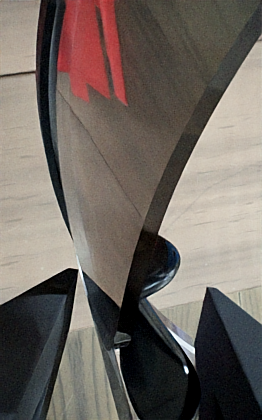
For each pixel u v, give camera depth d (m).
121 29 0.132
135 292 0.124
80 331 1.270
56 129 0.163
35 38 0.399
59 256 0.413
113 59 0.133
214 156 0.435
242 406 0.151
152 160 0.119
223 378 0.162
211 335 0.172
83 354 1.274
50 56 0.163
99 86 0.136
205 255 0.438
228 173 0.438
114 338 0.128
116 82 0.131
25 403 0.141
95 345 1.279
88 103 0.140
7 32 0.395
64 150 0.156
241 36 0.110
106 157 0.132
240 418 0.151
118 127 0.129
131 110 0.126
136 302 0.125
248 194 0.443
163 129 0.118
